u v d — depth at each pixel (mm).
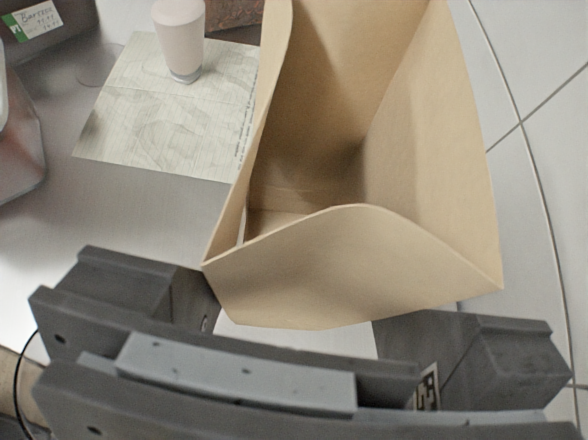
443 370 90
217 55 422
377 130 196
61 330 57
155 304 67
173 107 384
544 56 211
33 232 306
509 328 78
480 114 296
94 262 73
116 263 73
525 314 232
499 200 271
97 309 58
